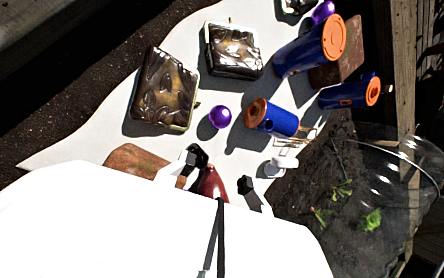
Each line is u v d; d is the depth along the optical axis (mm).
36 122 165
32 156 168
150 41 191
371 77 275
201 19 208
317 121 377
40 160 171
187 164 112
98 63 175
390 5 289
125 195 65
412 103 454
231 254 73
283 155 350
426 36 1200
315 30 195
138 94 172
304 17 287
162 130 221
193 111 234
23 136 162
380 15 306
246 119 268
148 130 213
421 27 1126
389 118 442
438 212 1823
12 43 106
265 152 323
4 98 149
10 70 119
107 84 183
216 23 210
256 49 232
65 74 165
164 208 70
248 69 225
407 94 422
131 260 52
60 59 159
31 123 163
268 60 273
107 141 195
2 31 101
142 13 182
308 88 336
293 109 330
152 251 57
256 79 255
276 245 92
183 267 59
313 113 363
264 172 326
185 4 201
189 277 59
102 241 51
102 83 182
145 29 186
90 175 63
